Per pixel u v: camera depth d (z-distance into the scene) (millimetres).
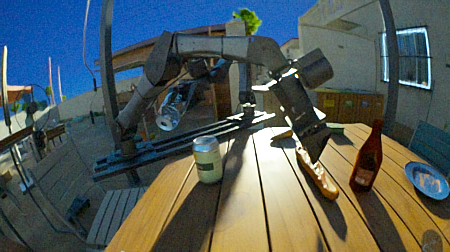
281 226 227
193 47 285
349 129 620
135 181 1424
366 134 537
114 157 440
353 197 244
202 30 3079
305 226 215
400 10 859
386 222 145
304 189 312
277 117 1869
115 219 507
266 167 420
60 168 391
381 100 1861
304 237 193
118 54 3319
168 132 3138
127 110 380
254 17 13379
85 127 4528
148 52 3582
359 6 1883
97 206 1012
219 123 812
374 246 117
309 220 225
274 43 245
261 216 257
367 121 2018
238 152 523
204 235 222
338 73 2274
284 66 256
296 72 264
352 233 165
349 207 223
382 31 1568
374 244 121
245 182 365
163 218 256
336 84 2345
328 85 2371
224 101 3910
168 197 319
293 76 268
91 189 1236
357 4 1914
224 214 270
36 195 739
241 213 270
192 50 288
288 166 411
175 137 662
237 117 832
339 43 2083
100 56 988
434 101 738
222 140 635
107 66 1044
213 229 235
